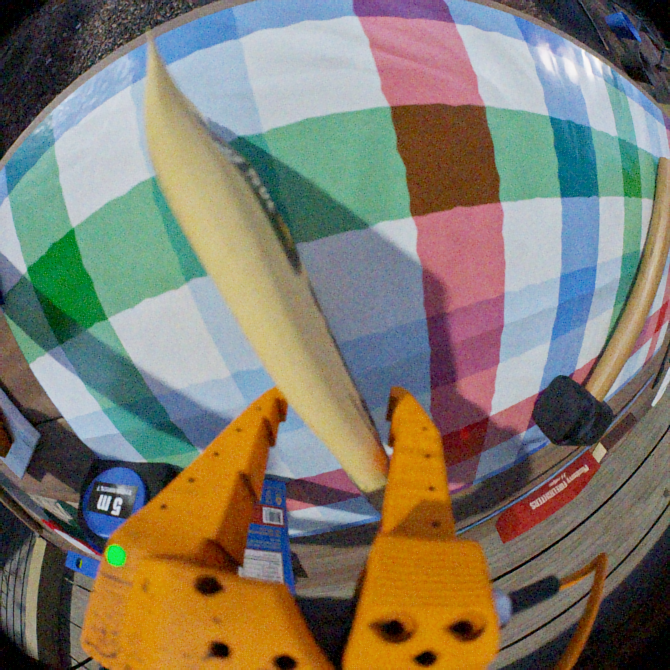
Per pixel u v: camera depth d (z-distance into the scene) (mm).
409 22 58
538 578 255
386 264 108
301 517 195
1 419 97
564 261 119
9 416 97
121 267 90
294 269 57
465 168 92
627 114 68
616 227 113
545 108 77
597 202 102
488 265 114
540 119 80
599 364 150
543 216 105
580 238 113
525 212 104
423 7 52
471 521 287
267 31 56
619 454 358
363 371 130
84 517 92
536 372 157
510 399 164
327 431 61
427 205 99
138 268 92
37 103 352
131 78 54
